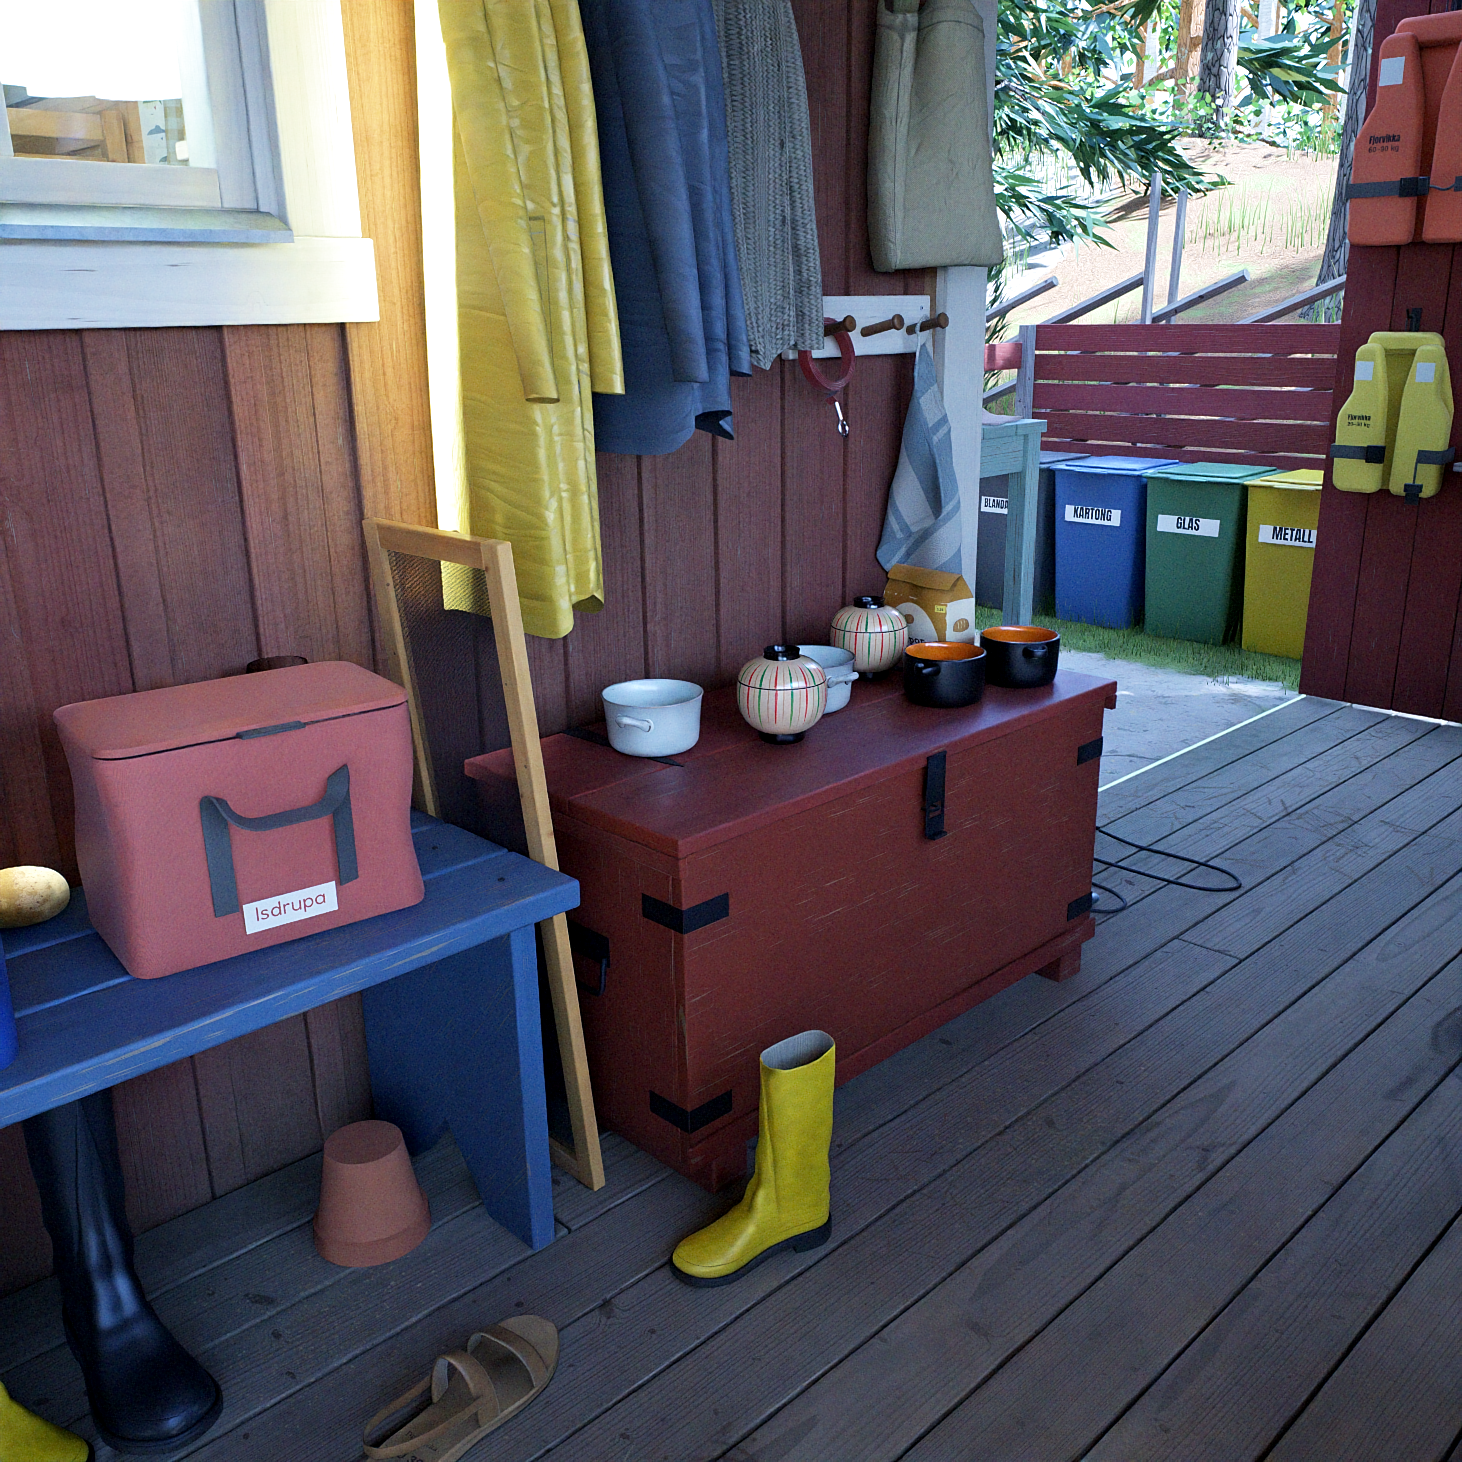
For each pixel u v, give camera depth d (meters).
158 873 1.238
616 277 1.588
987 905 1.985
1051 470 4.542
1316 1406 1.340
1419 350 3.201
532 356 1.433
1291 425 4.293
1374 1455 1.282
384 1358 1.422
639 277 1.566
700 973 1.579
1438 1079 1.894
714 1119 1.650
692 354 1.510
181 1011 1.209
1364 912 2.406
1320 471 4.161
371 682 1.377
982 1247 1.579
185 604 1.520
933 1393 1.364
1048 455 4.714
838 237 2.118
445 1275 1.543
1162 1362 1.399
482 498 1.568
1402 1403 1.341
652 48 1.471
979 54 2.214
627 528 1.943
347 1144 1.581
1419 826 2.789
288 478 1.574
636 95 1.493
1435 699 3.436
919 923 1.872
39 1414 1.358
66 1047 1.153
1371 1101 1.843
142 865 1.228
